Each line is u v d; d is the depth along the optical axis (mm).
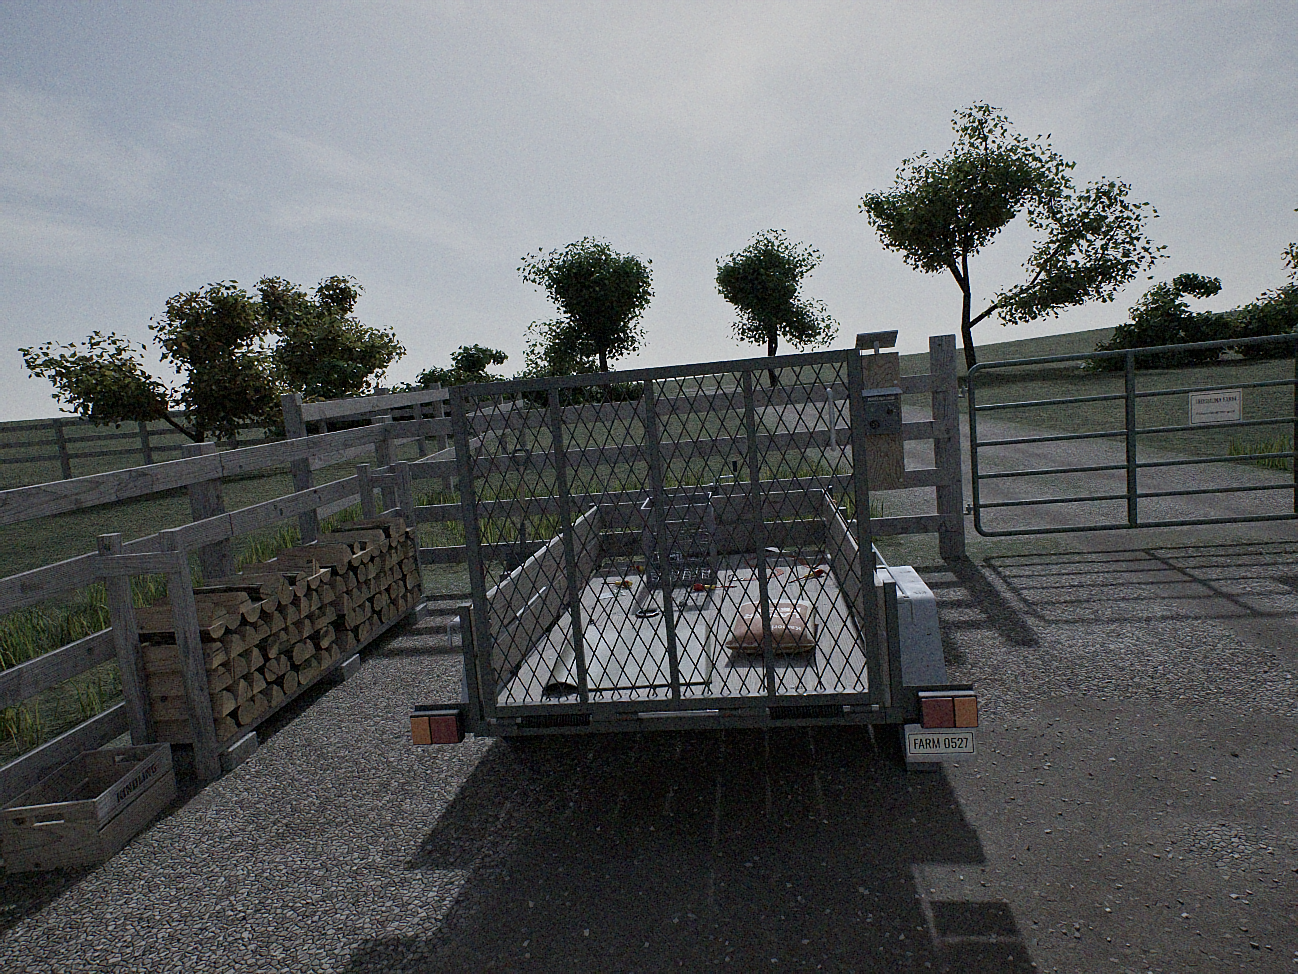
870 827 2649
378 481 5544
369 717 3919
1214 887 2258
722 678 2507
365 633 4725
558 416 2446
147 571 3335
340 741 3678
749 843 2622
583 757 3300
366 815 3019
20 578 3132
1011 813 2662
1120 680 3570
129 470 3685
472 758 3384
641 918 2320
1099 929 2135
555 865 2604
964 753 2514
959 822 2636
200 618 3488
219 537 4235
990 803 2727
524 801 3005
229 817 3110
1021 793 2771
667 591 2465
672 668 2491
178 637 3381
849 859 2496
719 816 2788
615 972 2127
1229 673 3551
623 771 3152
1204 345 5445
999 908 2237
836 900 2320
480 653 2564
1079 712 3308
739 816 2778
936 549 6024
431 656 4706
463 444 2492
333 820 3008
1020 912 2216
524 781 3149
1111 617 4326
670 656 2487
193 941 2429
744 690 2588
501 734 2635
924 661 2943
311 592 4229
